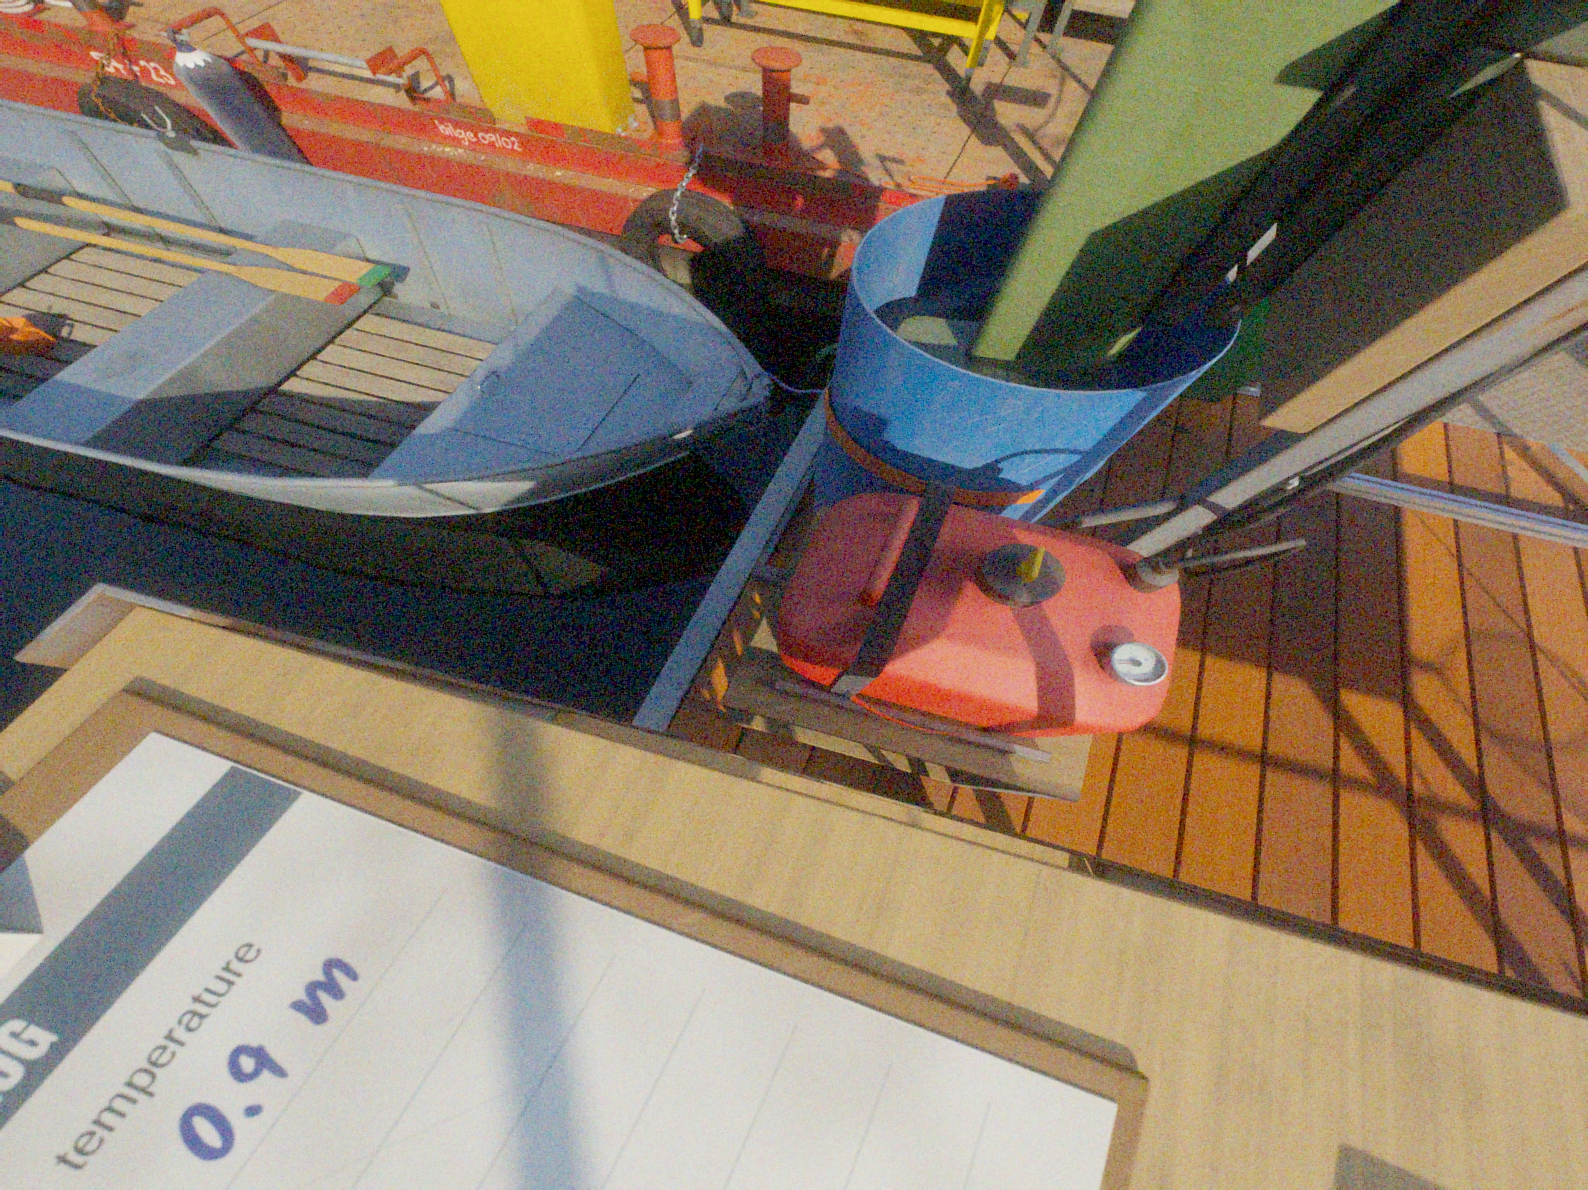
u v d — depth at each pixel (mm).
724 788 154
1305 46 382
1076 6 2110
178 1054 121
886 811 485
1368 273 382
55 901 132
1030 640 456
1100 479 1326
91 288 2145
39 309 2093
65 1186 112
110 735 149
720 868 145
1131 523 1274
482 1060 123
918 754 615
